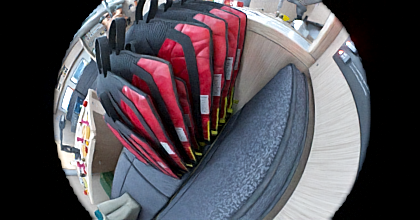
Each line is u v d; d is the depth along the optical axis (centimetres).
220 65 16.6
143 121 12.2
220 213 6.1
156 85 10.9
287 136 7.5
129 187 33.0
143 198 31.9
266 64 19.7
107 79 8.0
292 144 7.4
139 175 39.1
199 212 8.1
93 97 38.2
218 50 13.9
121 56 7.9
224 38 12.0
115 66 9.1
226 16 9.8
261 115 14.3
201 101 20.4
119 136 20.7
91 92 31.6
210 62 13.4
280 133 8.5
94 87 64.2
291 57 13.0
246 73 27.2
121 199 20.3
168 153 21.5
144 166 40.9
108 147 56.8
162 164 21.3
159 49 12.0
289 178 6.0
